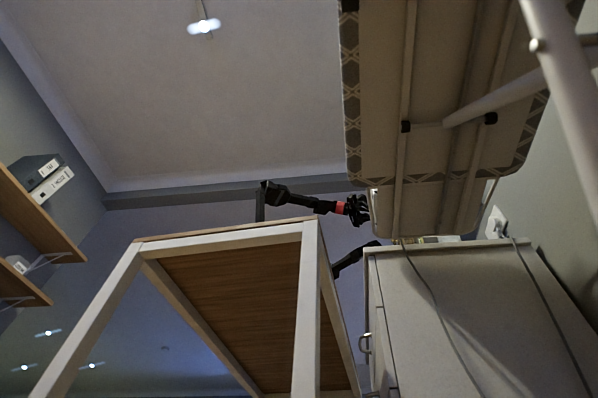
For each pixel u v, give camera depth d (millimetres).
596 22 612
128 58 2042
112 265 3464
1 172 1626
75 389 5979
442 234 867
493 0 509
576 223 707
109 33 1949
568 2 508
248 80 2114
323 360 1141
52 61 2067
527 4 246
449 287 779
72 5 1856
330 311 865
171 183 2637
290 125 2319
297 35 1928
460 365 633
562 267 764
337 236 3072
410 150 693
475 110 470
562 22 225
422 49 559
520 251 840
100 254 3346
